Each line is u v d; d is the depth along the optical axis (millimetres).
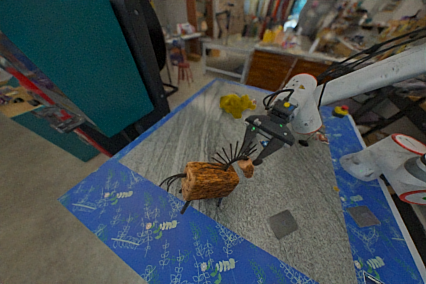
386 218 452
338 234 410
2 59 1152
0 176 1283
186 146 627
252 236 394
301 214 445
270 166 575
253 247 376
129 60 588
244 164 294
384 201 495
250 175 334
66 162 1438
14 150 1502
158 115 963
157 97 783
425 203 382
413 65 278
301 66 2213
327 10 9565
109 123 622
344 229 420
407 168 375
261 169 562
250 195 481
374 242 401
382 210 470
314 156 631
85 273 869
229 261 352
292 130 761
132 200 445
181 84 2995
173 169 536
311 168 581
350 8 5112
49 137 1100
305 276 340
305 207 462
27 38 335
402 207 1009
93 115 546
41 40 356
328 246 387
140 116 774
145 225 397
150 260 344
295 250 376
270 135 311
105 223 394
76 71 445
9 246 935
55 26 367
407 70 286
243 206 452
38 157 1459
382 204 486
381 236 413
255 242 384
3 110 954
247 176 340
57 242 969
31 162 1411
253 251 370
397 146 434
